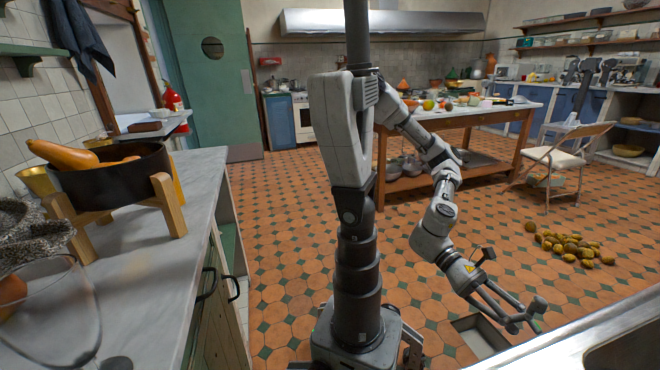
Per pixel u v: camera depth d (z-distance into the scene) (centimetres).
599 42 337.5
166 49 304.2
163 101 231.0
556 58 408.6
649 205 232.7
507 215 225.8
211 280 71.9
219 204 136.1
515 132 429.8
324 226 220.0
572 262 171.9
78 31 111.4
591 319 39.3
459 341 126.3
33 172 79.3
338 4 422.0
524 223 214.1
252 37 402.1
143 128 147.5
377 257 78.0
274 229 218.5
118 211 74.9
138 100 211.6
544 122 384.3
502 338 129.0
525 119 251.9
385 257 182.5
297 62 434.9
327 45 439.6
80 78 125.4
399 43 476.4
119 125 169.6
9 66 88.8
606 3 344.0
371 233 73.3
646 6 310.8
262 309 146.8
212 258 77.0
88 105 128.2
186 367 47.9
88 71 122.6
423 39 488.0
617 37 338.7
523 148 263.8
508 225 212.3
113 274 51.5
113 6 164.3
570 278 159.6
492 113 236.4
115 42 194.1
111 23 186.8
